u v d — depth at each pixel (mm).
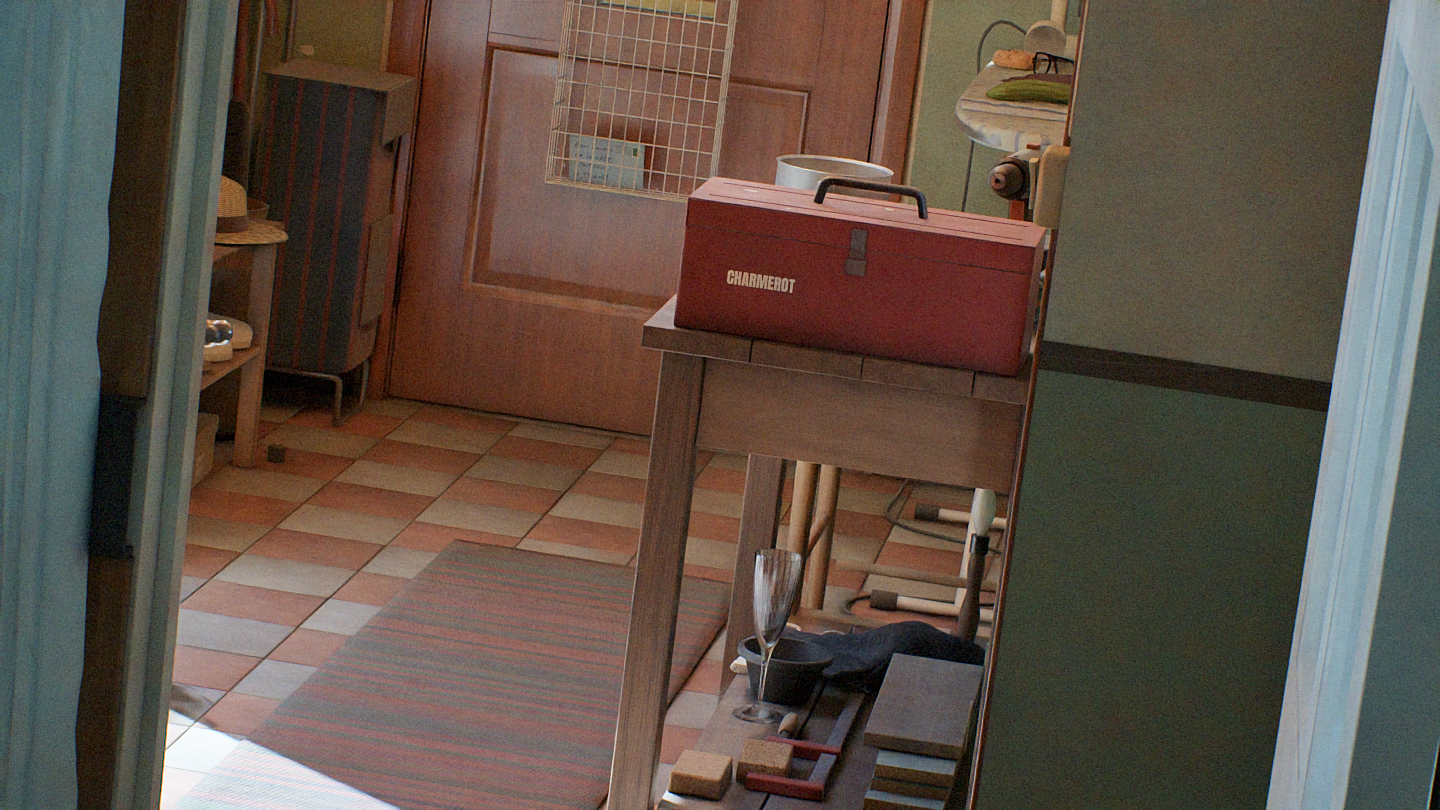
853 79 7756
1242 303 3378
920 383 4763
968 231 4775
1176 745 3454
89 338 2804
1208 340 3388
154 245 2791
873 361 4767
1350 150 3342
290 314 7656
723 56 7786
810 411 4829
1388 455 1911
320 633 6263
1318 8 3325
